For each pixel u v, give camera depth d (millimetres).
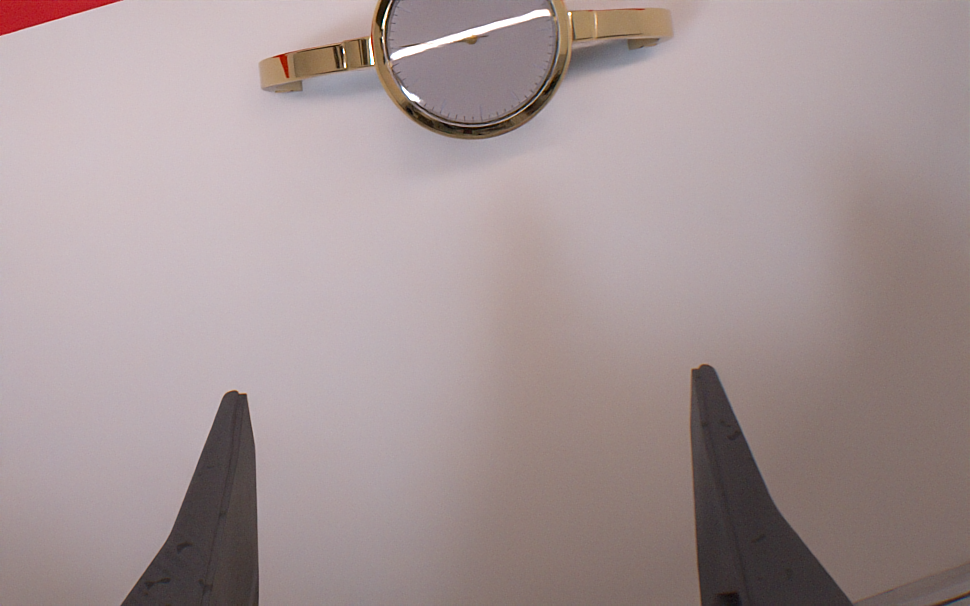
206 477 243
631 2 389
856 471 377
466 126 339
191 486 242
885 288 380
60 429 391
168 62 396
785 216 383
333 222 390
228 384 389
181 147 394
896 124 383
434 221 389
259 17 395
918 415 377
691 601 378
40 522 390
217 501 239
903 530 375
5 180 396
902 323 379
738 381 381
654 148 386
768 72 386
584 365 384
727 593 218
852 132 383
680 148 386
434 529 383
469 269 387
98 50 397
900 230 381
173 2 397
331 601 384
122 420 390
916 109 383
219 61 395
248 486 254
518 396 384
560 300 385
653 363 383
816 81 385
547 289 386
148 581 229
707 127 386
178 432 389
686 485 380
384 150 391
